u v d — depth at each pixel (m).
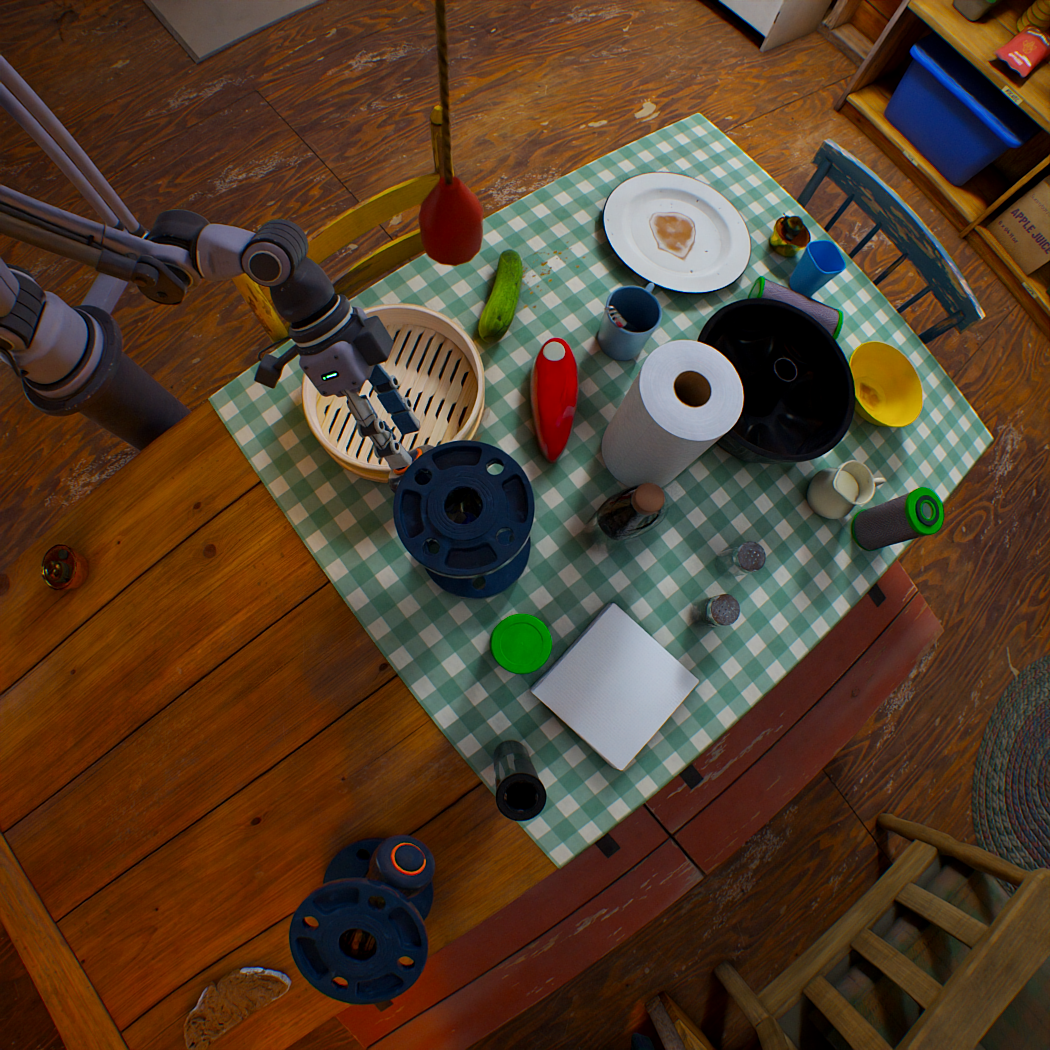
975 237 1.945
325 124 1.886
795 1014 1.134
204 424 0.872
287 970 0.714
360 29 2.010
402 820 0.777
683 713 0.829
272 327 0.902
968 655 1.639
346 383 0.561
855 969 1.133
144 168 1.817
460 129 1.907
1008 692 1.618
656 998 1.368
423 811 0.782
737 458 0.912
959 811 1.534
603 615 0.825
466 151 1.885
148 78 1.913
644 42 2.080
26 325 0.588
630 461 0.806
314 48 1.976
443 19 0.108
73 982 0.685
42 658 0.780
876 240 1.938
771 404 0.879
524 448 0.893
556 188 0.996
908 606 1.193
